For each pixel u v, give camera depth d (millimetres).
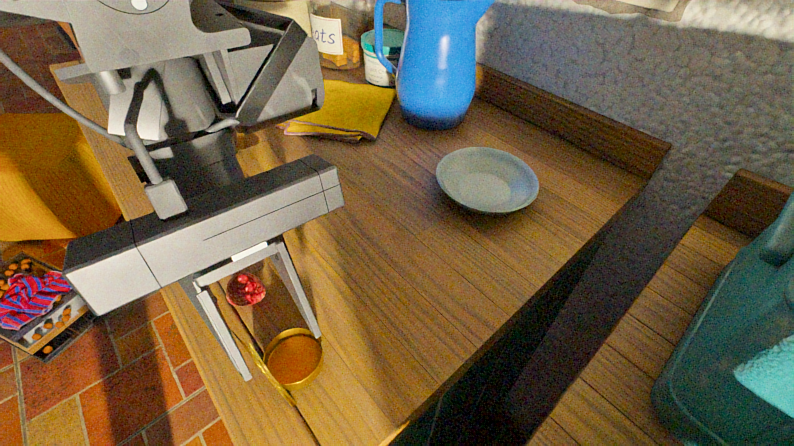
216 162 227
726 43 360
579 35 457
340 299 321
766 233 300
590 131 483
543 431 251
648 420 258
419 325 305
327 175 199
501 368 548
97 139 484
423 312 314
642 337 303
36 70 2607
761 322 186
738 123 380
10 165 1269
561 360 767
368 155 476
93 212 1426
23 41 2961
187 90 216
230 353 239
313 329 269
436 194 425
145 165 158
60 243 1496
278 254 253
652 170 446
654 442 248
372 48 561
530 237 381
